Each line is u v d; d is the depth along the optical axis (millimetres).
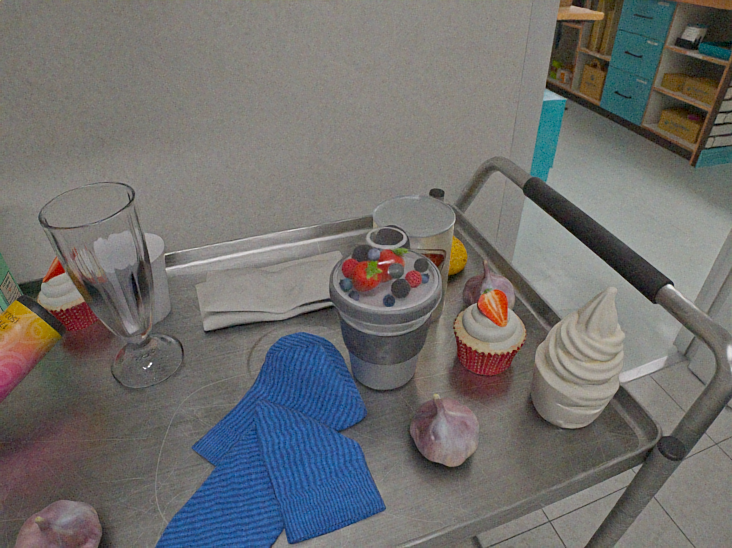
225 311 514
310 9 536
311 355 415
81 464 379
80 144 536
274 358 429
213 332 508
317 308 528
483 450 397
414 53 609
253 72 558
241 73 554
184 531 334
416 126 674
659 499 1175
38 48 466
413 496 365
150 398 437
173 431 409
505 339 436
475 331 439
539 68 681
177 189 611
